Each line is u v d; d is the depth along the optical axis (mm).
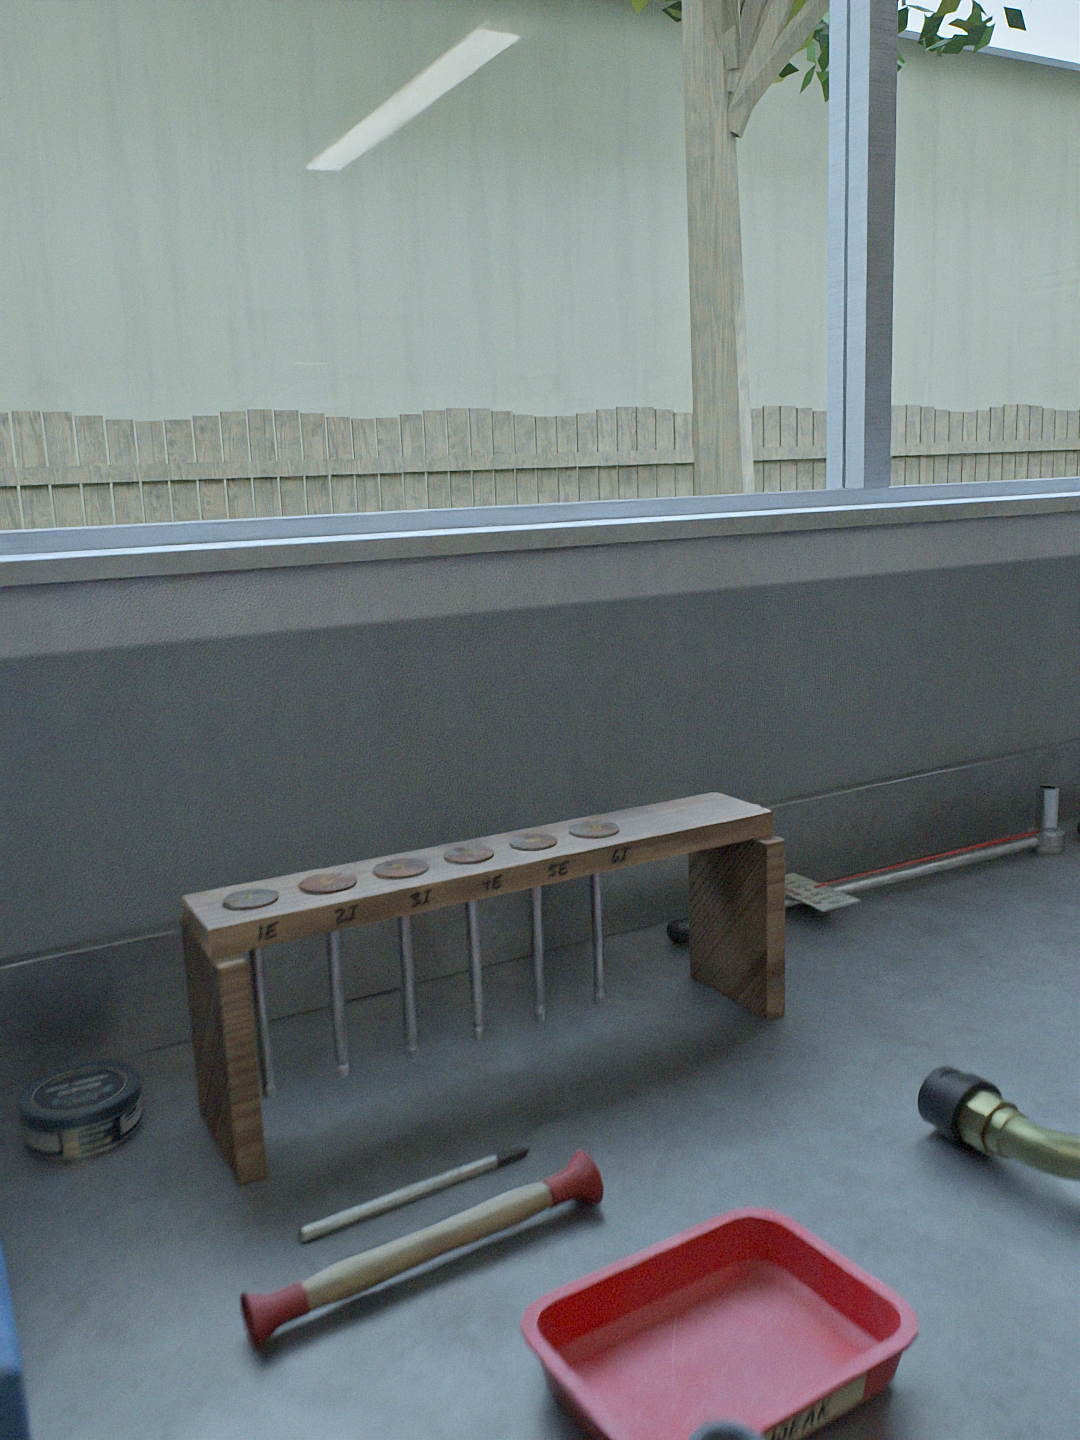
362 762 963
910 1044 849
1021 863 1224
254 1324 584
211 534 966
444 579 974
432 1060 854
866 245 1248
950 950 1011
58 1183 719
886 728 1241
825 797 1176
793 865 1169
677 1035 877
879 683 1227
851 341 1283
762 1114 765
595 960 868
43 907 860
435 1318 589
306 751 939
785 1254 601
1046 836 1246
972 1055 830
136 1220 679
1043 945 1014
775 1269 605
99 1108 745
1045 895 1131
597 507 1137
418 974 985
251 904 722
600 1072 827
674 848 846
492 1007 937
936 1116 714
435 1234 623
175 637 877
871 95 1220
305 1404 537
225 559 880
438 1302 601
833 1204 668
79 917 874
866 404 1279
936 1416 516
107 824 873
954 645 1272
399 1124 770
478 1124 766
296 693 928
